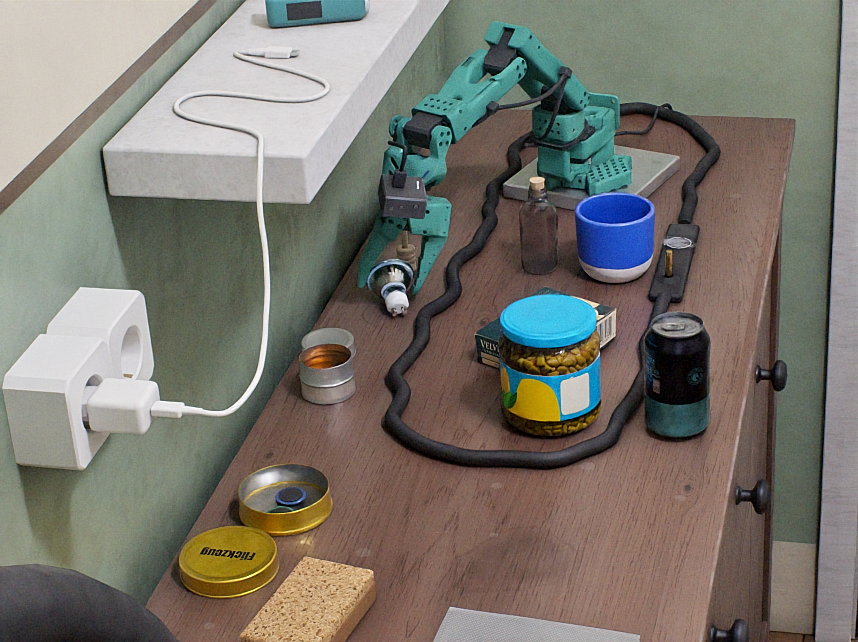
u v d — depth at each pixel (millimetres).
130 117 1466
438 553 1545
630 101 2441
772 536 2583
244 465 1683
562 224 2085
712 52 2384
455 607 1479
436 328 1889
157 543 1573
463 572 1520
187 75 1534
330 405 1767
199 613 1492
